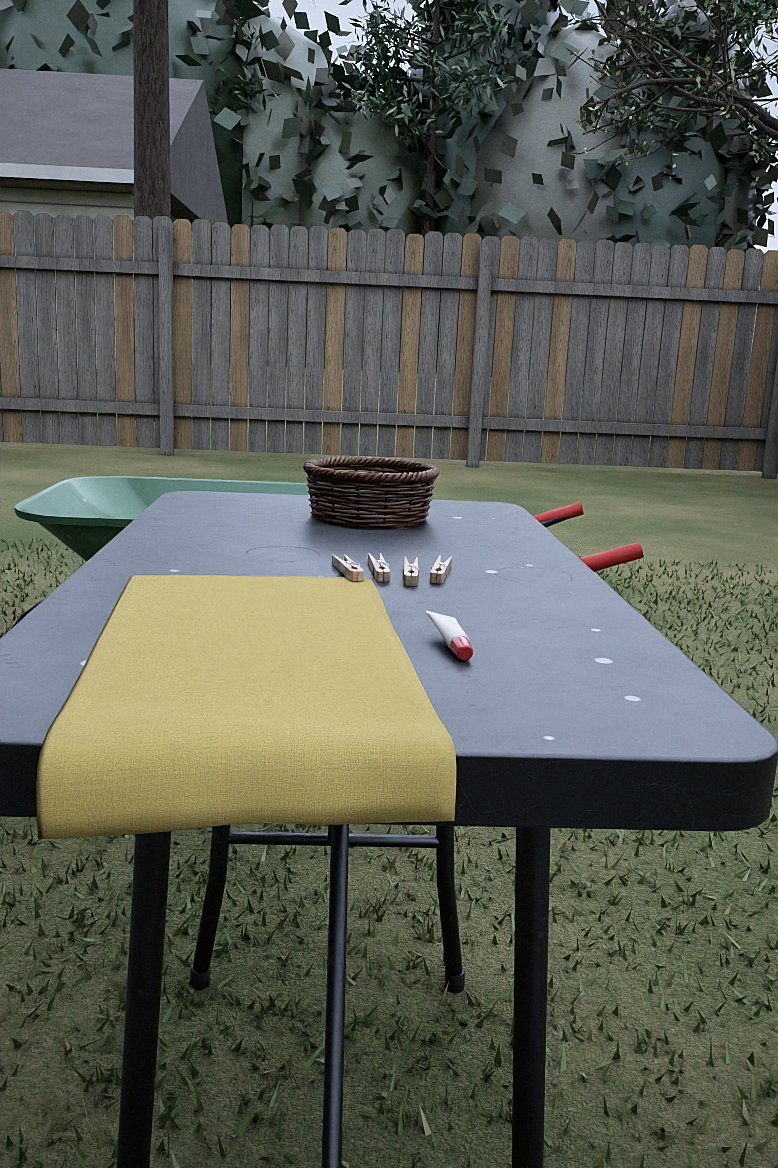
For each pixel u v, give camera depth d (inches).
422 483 47.01
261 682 25.00
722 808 21.97
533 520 50.59
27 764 21.08
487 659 27.85
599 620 32.40
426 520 49.22
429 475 46.92
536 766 21.56
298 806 20.54
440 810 21.13
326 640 28.68
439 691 25.12
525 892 28.01
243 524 46.06
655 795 21.83
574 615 32.87
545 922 28.32
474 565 39.66
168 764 20.45
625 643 29.97
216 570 36.89
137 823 20.22
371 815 20.92
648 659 28.51
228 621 30.18
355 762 20.88
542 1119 29.95
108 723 21.55
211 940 56.38
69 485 94.74
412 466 50.60
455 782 21.19
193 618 30.33
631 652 29.10
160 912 27.81
